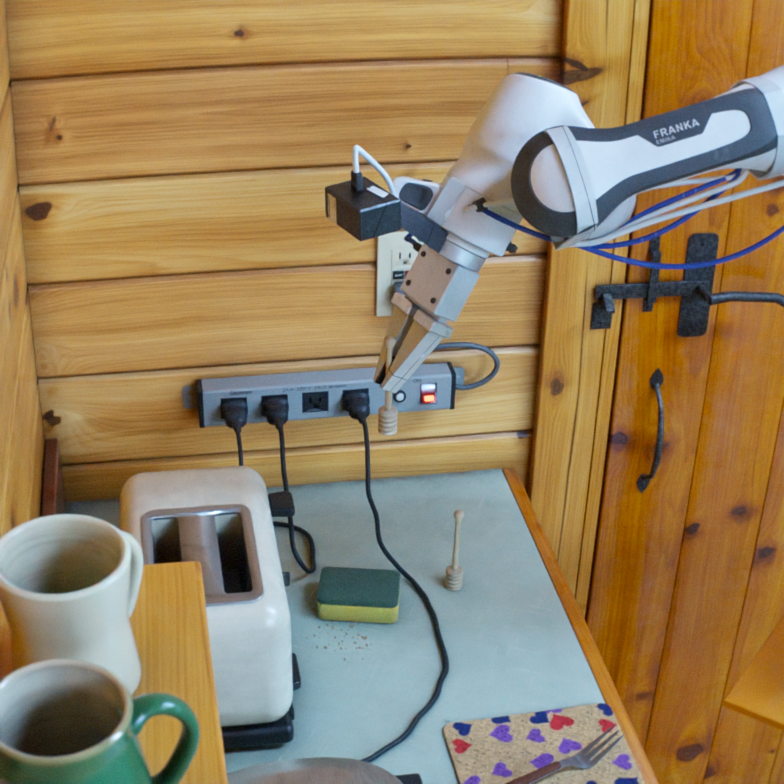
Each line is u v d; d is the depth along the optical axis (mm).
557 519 1952
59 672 696
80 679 697
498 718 1472
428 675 1537
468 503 1836
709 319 1835
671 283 1787
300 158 1643
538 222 1253
